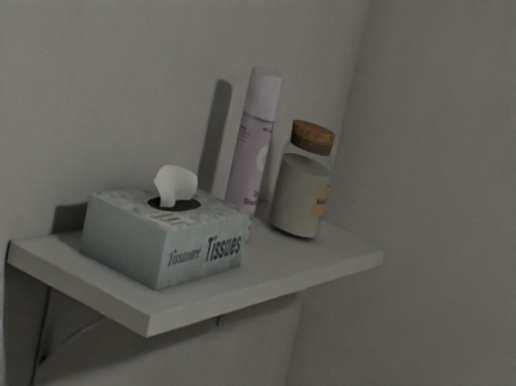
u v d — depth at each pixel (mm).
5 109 1409
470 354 2179
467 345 2180
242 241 1659
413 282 2220
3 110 1406
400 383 2238
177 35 1692
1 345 1517
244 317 2109
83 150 1565
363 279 2262
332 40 2137
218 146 1874
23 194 1479
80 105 1535
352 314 2274
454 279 2186
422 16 2193
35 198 1502
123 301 1407
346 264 1878
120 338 1764
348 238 1999
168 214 1526
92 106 1558
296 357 2328
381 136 2236
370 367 2263
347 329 2280
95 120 1572
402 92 2215
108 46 1555
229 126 1889
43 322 1584
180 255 1503
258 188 1776
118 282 1457
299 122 1897
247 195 1766
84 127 1554
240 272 1645
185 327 1929
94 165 1595
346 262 1876
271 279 1660
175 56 1701
